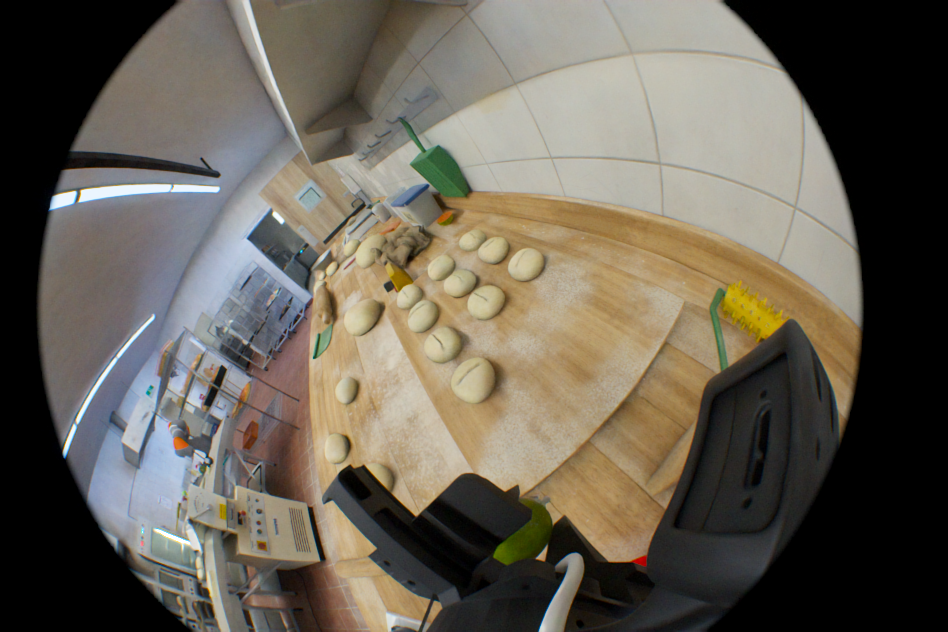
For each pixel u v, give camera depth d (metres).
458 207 0.779
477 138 0.436
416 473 0.292
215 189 2.065
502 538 0.052
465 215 0.724
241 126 1.514
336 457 0.362
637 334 0.220
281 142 2.962
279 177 2.161
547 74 0.195
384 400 0.422
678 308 0.198
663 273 0.256
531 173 0.413
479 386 0.276
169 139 0.580
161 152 0.584
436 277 0.500
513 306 0.358
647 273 0.274
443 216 0.748
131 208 0.561
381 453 0.346
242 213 3.164
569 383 0.240
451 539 0.051
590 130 0.232
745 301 0.122
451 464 0.277
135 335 1.423
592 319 0.269
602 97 0.172
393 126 0.610
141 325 1.630
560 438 0.208
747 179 0.078
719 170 0.109
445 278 0.504
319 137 0.754
